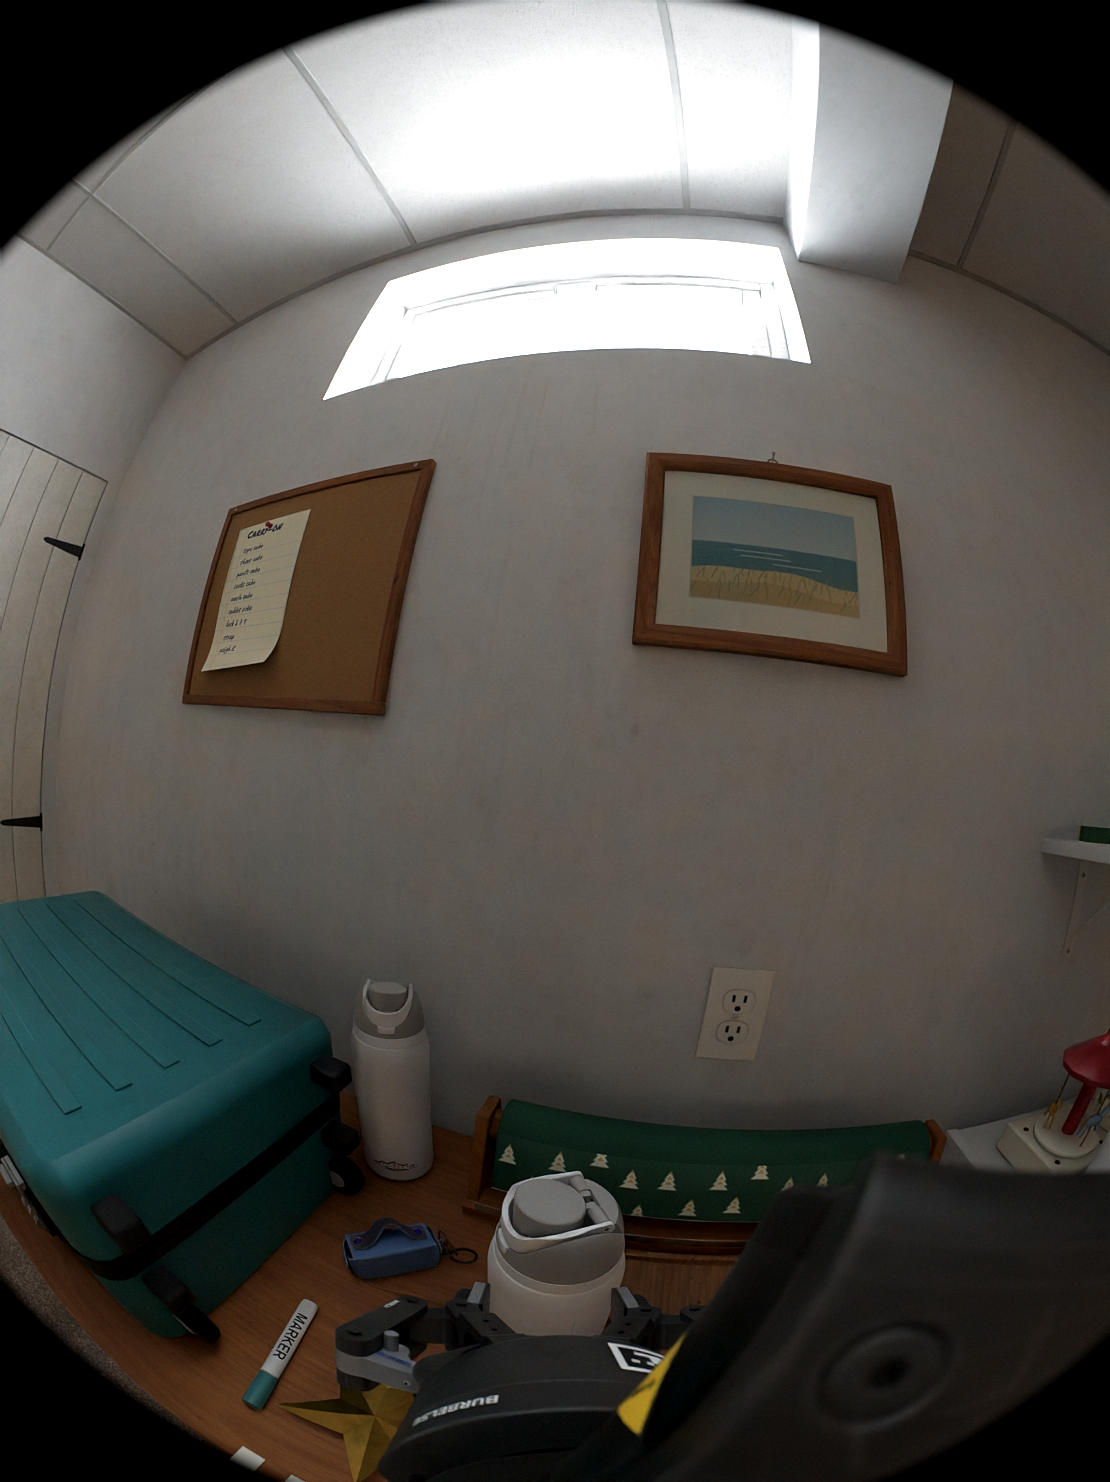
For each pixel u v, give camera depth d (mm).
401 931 532
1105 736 385
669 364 505
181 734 619
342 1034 545
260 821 576
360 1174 342
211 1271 139
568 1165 360
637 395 510
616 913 491
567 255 581
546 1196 185
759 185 390
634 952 486
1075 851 338
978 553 430
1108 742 383
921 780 441
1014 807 415
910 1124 342
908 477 448
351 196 407
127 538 712
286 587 572
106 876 668
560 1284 148
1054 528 402
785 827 466
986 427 421
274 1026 339
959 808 430
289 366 641
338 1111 368
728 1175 337
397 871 535
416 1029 407
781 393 478
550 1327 142
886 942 439
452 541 541
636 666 498
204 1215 164
